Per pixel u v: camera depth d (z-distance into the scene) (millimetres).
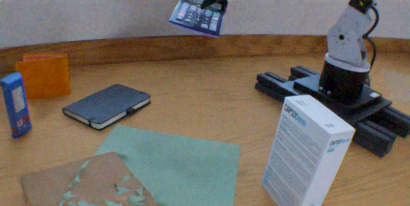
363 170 477
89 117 525
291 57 985
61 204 351
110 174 419
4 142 453
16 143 456
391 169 481
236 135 549
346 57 576
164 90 686
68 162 436
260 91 723
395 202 405
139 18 802
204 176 443
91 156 456
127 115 572
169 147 499
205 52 893
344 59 580
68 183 390
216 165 468
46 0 682
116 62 806
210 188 420
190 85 721
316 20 1024
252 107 650
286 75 835
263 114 627
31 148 451
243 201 402
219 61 884
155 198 390
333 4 1018
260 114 626
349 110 556
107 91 620
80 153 459
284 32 999
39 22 701
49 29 721
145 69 785
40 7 684
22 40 704
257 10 922
